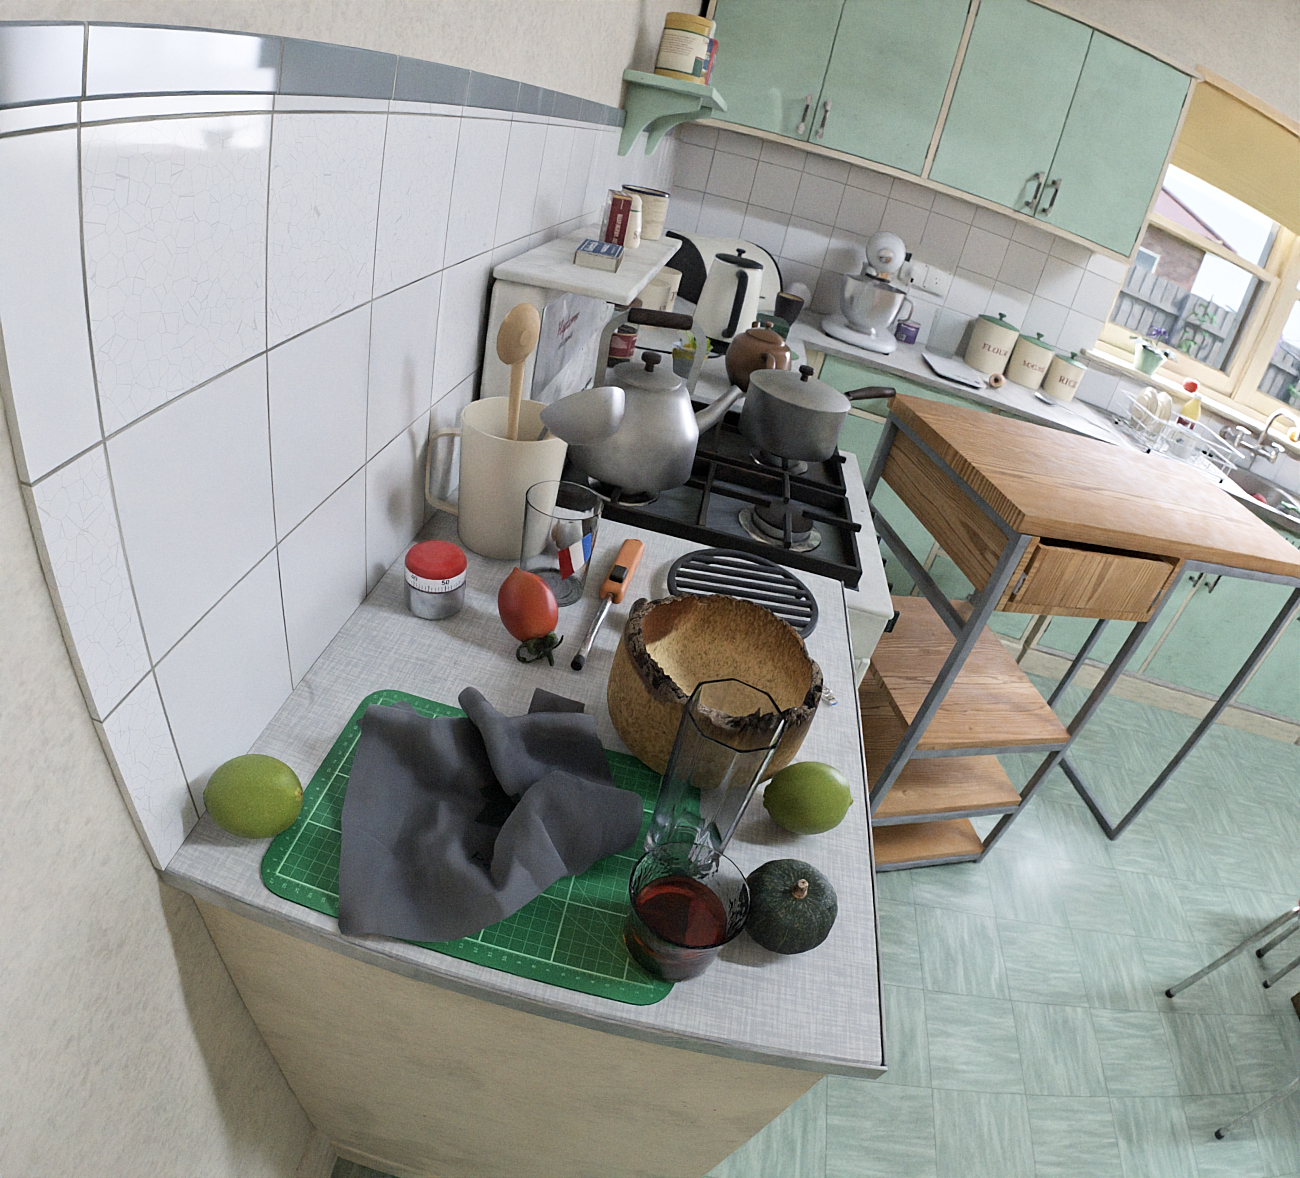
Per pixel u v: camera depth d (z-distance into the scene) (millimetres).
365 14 400
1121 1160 1106
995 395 2076
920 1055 1293
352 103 421
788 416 1172
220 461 414
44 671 304
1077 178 1819
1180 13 1646
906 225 2237
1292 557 1334
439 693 638
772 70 1817
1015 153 1821
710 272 1647
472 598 757
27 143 200
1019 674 1634
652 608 643
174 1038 475
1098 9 1717
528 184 850
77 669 327
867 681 1862
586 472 1002
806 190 2231
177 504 381
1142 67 1591
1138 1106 1211
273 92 335
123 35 219
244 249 371
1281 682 2376
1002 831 1668
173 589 396
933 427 1323
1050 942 1568
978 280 2291
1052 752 1527
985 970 1482
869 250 1982
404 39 461
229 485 431
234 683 494
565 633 744
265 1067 673
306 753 549
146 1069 433
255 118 334
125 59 227
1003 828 1659
